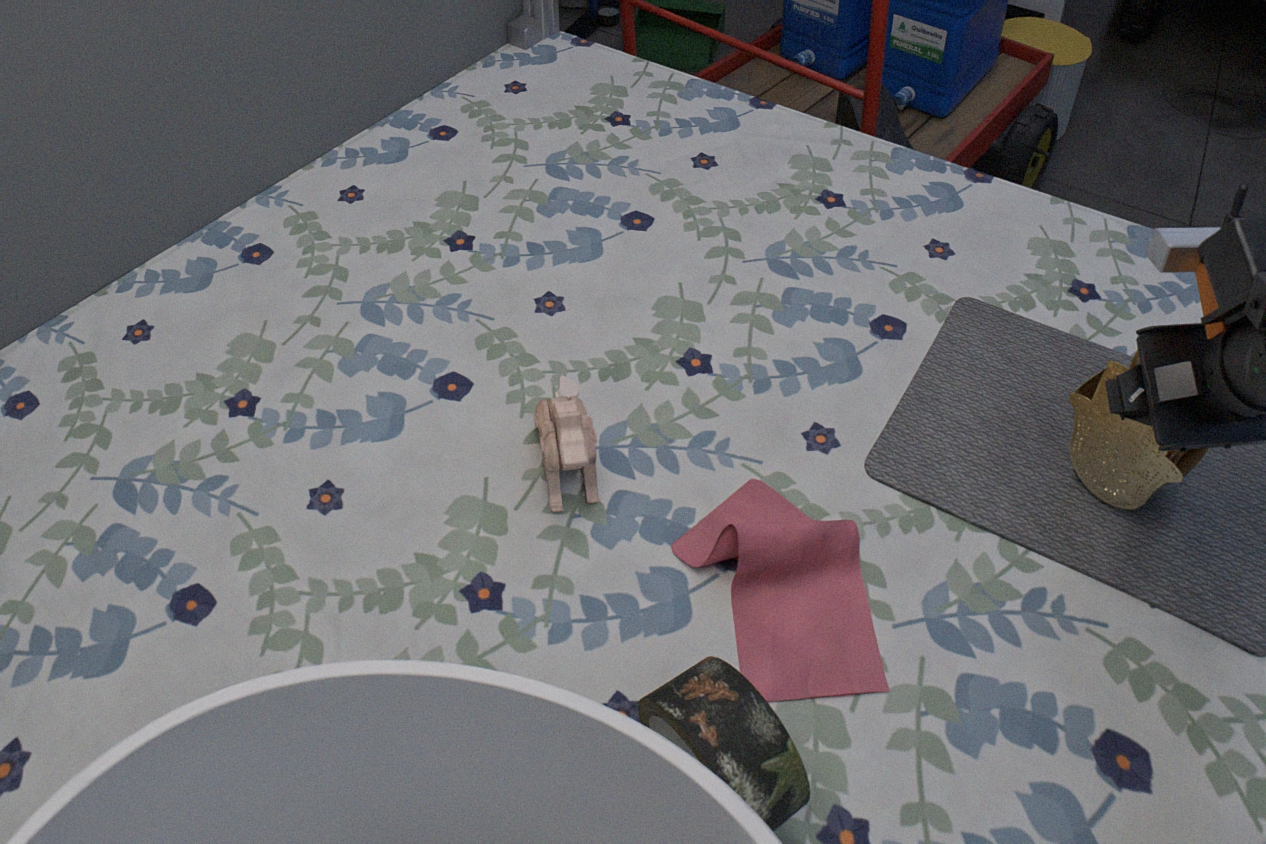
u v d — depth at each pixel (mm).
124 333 903
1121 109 2476
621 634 624
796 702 568
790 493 731
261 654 604
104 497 721
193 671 588
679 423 807
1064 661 573
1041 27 2408
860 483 734
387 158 1187
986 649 589
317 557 683
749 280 972
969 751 526
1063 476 712
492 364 877
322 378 859
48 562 659
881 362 857
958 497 707
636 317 930
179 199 1026
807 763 529
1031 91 2116
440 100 1309
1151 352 603
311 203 1105
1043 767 513
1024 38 2356
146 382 845
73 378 843
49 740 538
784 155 1170
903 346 873
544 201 1104
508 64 1394
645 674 594
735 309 934
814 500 723
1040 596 621
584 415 728
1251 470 691
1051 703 548
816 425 795
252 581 659
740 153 1178
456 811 348
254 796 307
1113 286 918
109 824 264
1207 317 564
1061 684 559
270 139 1117
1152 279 921
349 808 336
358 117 1231
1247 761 508
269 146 1119
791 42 2231
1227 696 541
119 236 969
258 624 626
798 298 943
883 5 1390
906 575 651
